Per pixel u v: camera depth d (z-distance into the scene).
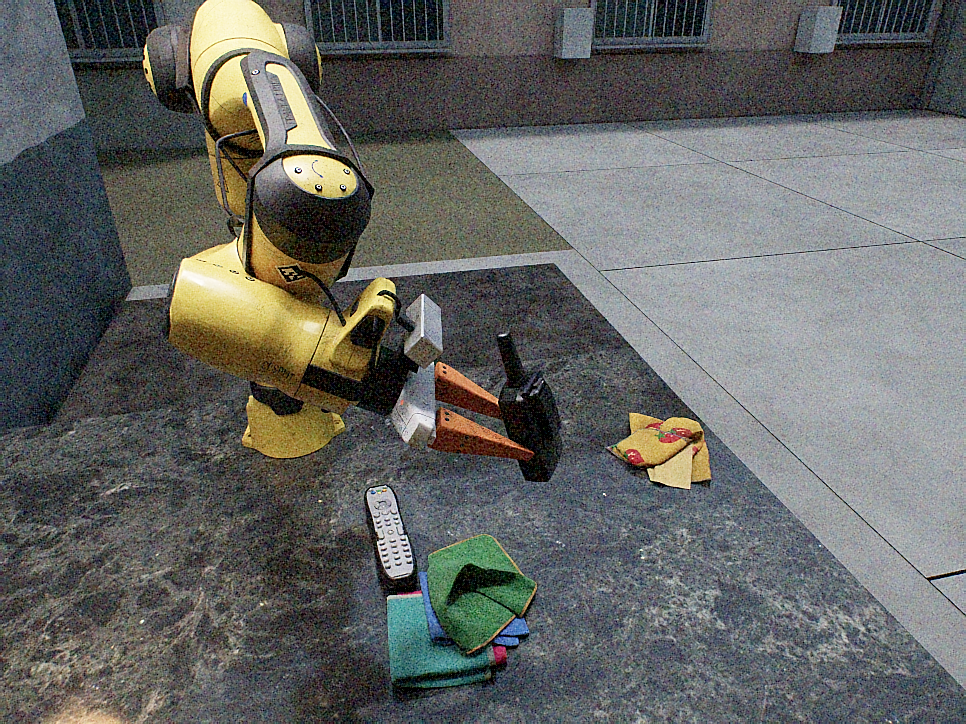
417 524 1.052
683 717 0.771
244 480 1.149
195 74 0.722
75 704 0.786
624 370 1.481
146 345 3.198
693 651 0.848
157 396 2.792
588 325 3.380
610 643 0.859
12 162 2.544
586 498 1.106
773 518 1.062
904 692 0.798
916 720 0.767
